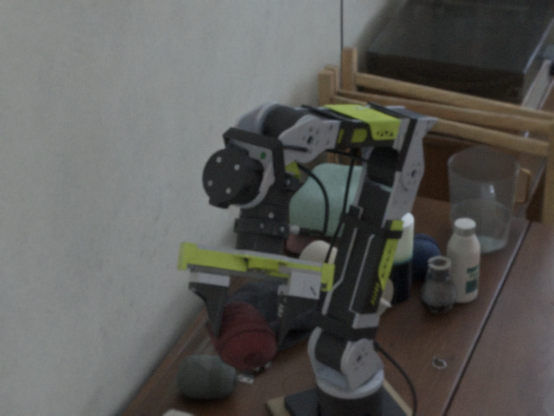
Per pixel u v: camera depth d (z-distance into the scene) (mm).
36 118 1668
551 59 2780
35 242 1718
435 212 2457
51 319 1793
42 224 1727
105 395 1990
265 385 2034
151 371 2134
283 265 1613
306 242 2333
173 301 2169
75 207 1803
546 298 2215
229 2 2177
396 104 2558
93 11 1758
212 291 1575
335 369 1849
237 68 2257
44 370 1799
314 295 1612
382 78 2636
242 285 2266
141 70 1919
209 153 2206
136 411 1996
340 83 2801
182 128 2087
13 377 1724
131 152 1934
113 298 1960
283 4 2409
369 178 1821
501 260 2315
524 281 2259
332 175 2392
